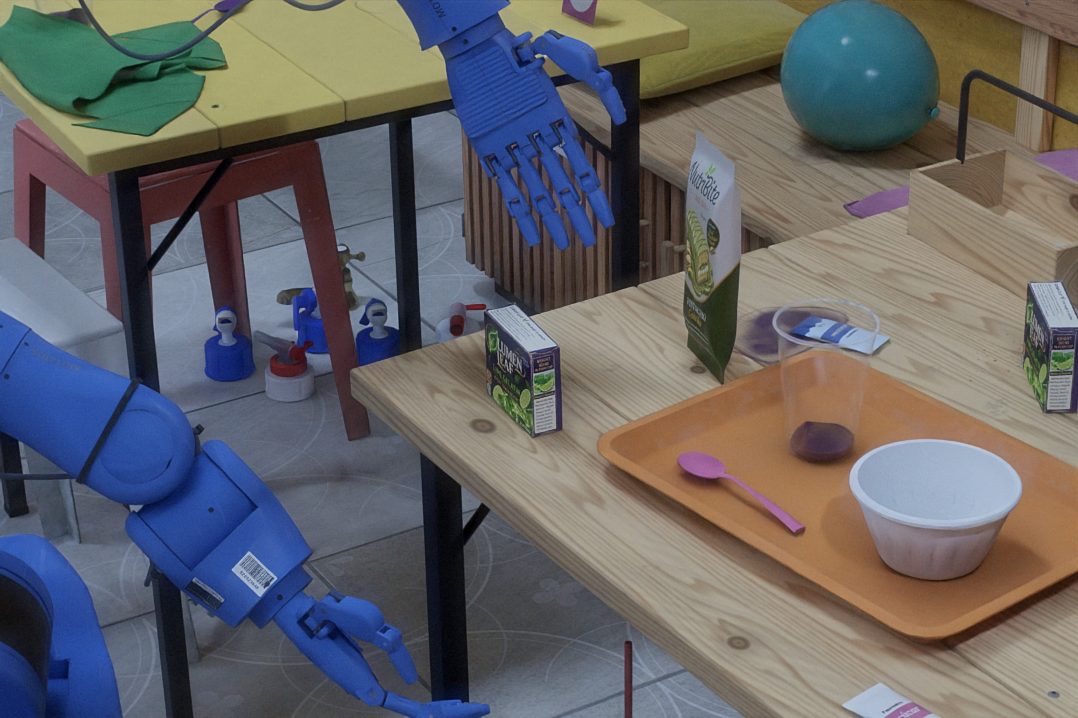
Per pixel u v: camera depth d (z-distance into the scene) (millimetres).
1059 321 1819
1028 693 1518
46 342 1762
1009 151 2157
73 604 2361
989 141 3182
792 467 1774
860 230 2154
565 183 1883
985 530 1602
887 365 1920
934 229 2108
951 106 3297
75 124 2414
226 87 2505
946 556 1609
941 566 1617
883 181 3069
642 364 1929
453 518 1966
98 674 2307
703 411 1825
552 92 1864
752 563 1660
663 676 2854
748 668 1548
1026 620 1591
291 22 2684
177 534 1745
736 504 1728
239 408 3471
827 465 1775
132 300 2484
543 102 1858
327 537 3149
